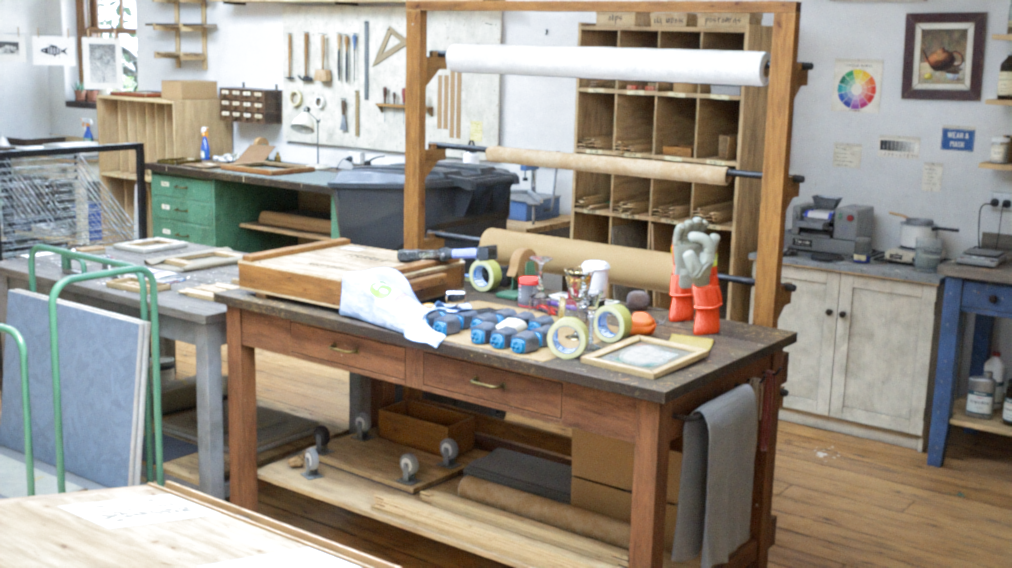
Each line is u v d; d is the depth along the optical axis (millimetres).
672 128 5853
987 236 5400
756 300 3776
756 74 3775
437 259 3987
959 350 5515
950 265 4919
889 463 5089
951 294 4913
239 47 8265
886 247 5728
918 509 4582
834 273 5331
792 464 5043
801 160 5923
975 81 5346
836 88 5758
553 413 3274
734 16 5464
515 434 4449
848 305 5314
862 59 5662
